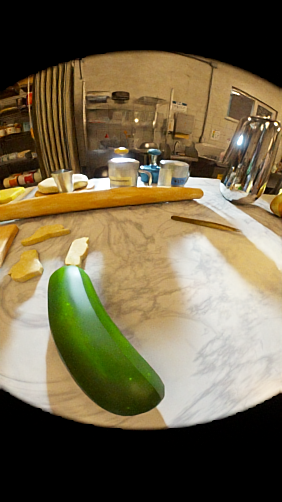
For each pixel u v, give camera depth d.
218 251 0.200
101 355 0.060
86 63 0.703
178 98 1.323
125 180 0.310
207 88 1.209
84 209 0.265
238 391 0.060
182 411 0.052
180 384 0.072
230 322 0.117
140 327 0.114
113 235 0.217
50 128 0.867
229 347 0.096
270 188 2.525
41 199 0.228
